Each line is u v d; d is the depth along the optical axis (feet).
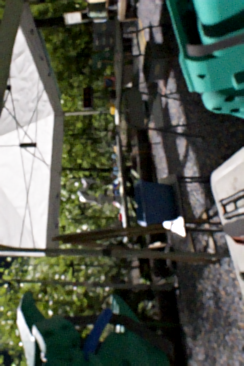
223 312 7.458
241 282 1.557
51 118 18.687
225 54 0.309
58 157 16.803
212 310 8.259
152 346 0.444
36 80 15.014
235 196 1.433
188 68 0.355
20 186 14.044
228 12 0.253
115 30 10.444
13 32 9.229
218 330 7.876
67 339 0.426
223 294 7.351
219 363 7.957
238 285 6.457
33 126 16.658
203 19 0.271
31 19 11.532
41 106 16.761
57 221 14.523
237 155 1.515
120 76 10.733
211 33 0.282
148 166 17.117
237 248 1.581
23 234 11.930
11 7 10.110
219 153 7.073
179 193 5.848
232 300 6.855
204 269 8.758
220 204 1.620
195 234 9.497
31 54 13.497
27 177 14.627
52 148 17.565
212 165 7.632
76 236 8.478
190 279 10.310
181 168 10.713
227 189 1.666
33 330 0.473
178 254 4.838
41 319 0.541
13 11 9.936
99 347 0.435
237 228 1.377
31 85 14.622
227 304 7.143
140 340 0.471
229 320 7.141
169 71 11.519
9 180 13.621
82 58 63.162
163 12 12.108
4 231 9.606
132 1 21.900
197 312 9.731
